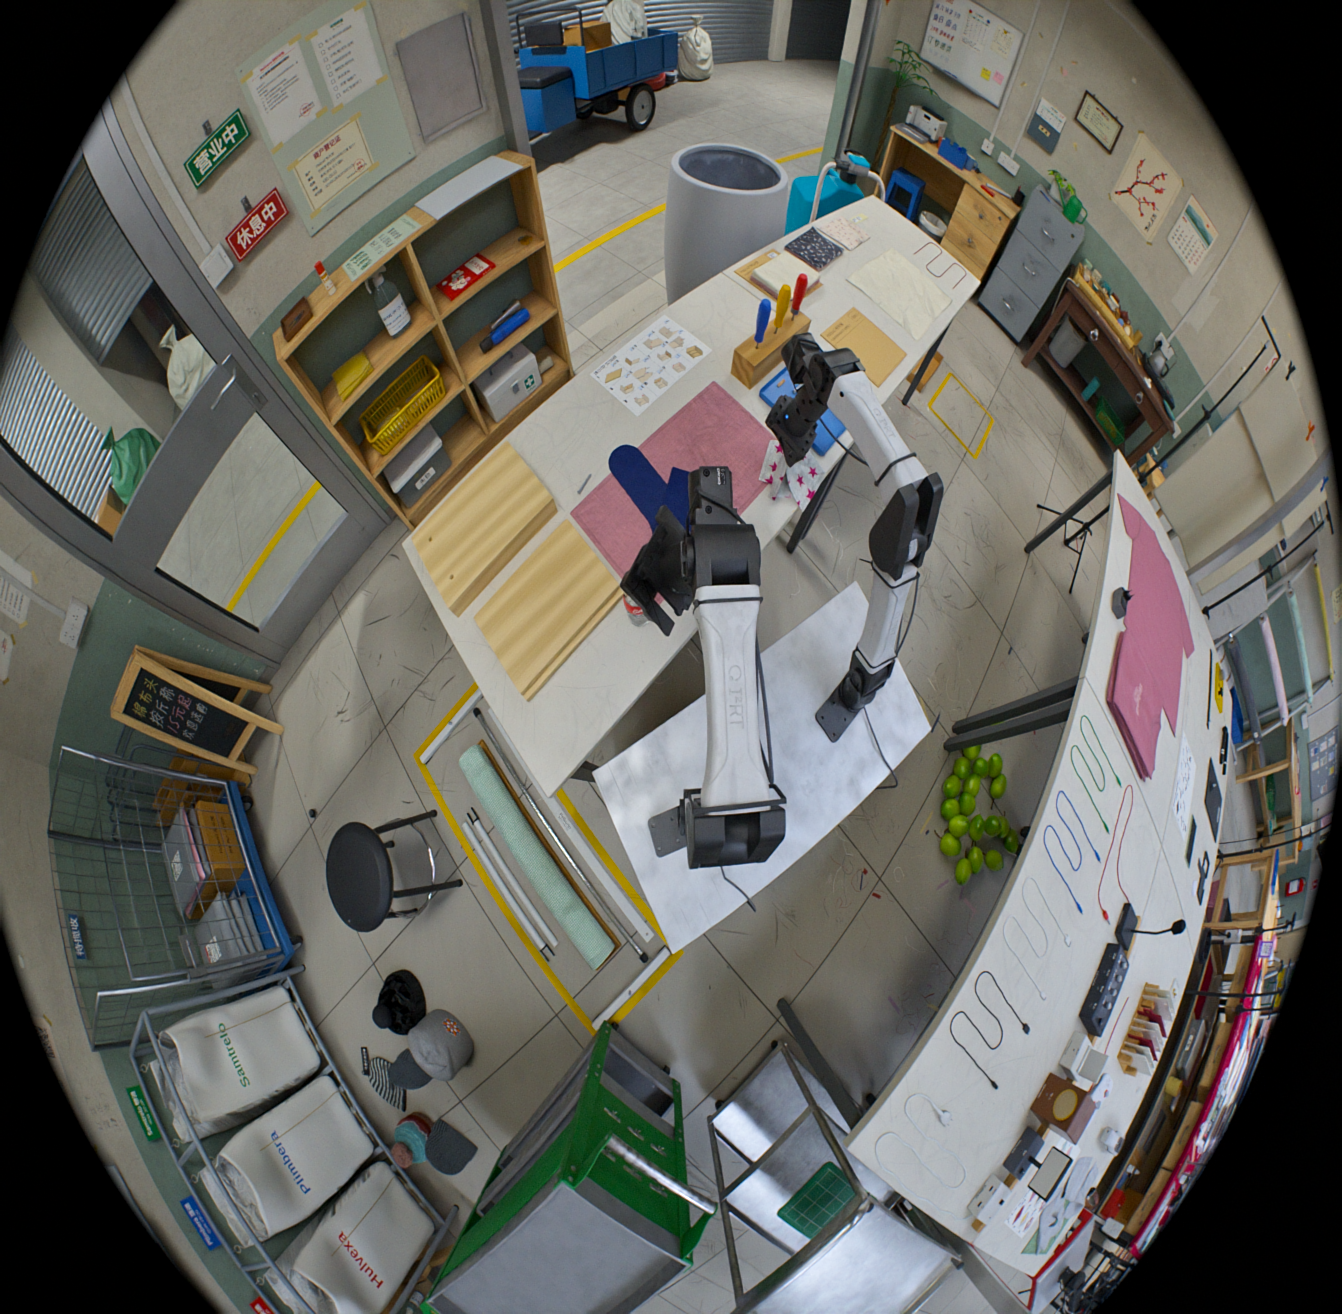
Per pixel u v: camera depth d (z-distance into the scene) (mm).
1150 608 821
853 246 1203
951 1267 333
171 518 802
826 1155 738
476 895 1365
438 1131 1030
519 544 858
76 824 490
